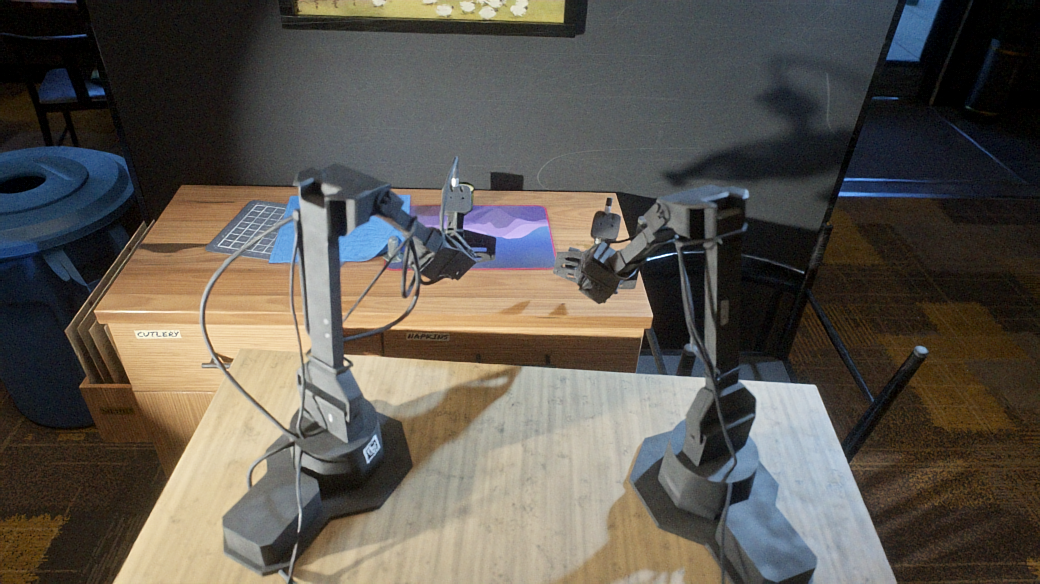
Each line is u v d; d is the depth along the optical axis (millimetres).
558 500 1029
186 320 1362
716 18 1552
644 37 1572
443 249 1059
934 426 2427
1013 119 4652
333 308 897
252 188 1732
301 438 996
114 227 1998
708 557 964
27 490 2080
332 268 868
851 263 3212
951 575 1977
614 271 1084
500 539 974
